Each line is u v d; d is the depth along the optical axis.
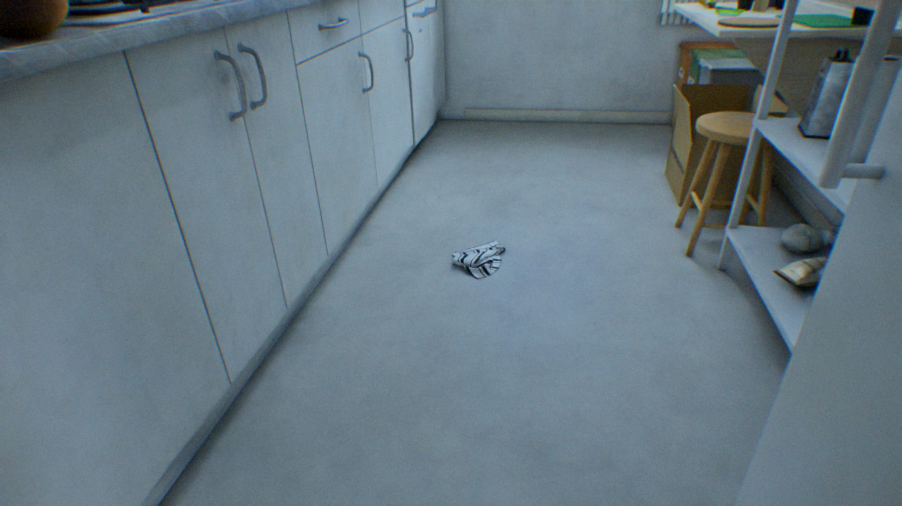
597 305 1.667
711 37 2.984
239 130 1.204
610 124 3.288
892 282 0.581
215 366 1.175
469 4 3.142
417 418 1.294
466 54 3.288
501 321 1.614
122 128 0.875
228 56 1.101
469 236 2.090
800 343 0.778
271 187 1.360
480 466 1.168
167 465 1.040
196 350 1.106
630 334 1.539
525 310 1.658
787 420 0.801
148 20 0.872
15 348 0.720
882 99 1.131
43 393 0.766
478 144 3.046
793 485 0.768
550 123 3.349
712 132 1.706
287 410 1.331
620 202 2.311
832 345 0.692
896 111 0.593
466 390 1.369
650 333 1.539
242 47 1.178
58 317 0.782
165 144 0.976
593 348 1.492
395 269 1.896
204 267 1.113
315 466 1.183
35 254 0.739
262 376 1.441
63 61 0.715
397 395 1.362
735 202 1.693
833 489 0.666
